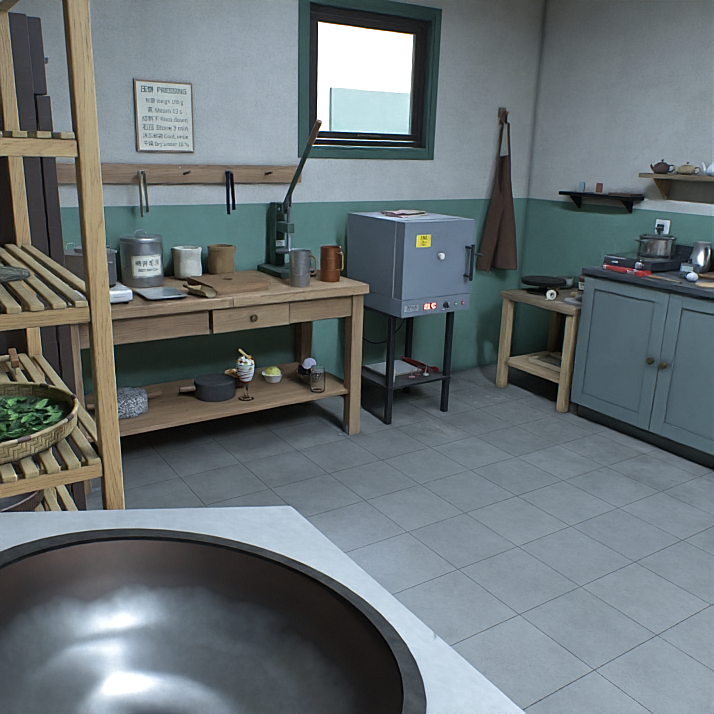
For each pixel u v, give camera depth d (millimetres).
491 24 4280
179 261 3435
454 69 4215
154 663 1121
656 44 3885
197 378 3498
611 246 4297
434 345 4680
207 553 1265
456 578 2505
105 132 3246
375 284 3757
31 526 1188
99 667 1074
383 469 3338
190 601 1216
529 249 4848
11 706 925
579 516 2956
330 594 1206
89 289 1239
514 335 5073
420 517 2913
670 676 2063
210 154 3539
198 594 1227
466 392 4429
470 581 2490
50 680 1007
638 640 2212
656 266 3673
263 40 3540
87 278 1237
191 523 1343
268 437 3665
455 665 1072
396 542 2723
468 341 4841
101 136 3241
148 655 1128
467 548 2696
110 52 3174
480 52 4287
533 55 4520
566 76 4407
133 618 1165
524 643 2184
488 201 4622
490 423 3937
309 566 1268
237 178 3626
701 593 2459
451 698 987
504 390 4485
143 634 1154
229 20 3425
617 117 4146
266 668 1141
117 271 3433
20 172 1816
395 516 2915
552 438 3754
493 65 4366
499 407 4186
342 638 1143
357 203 4080
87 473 1323
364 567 2555
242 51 3497
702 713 1929
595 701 1961
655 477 3334
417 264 3582
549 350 4730
